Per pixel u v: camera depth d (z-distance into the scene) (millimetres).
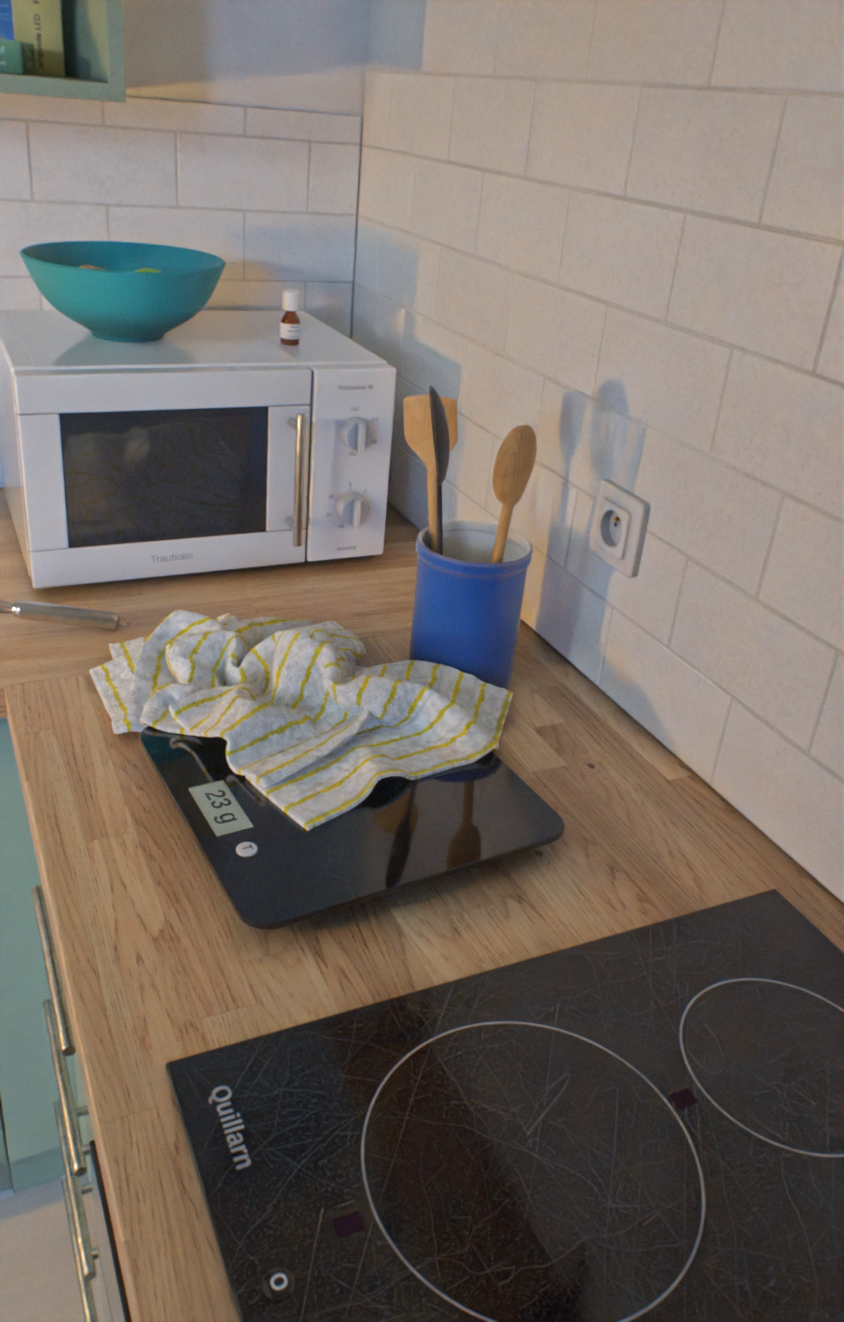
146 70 1444
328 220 1631
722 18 896
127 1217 598
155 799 943
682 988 784
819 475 859
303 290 1663
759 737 962
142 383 1209
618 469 1107
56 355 1237
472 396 1378
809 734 905
